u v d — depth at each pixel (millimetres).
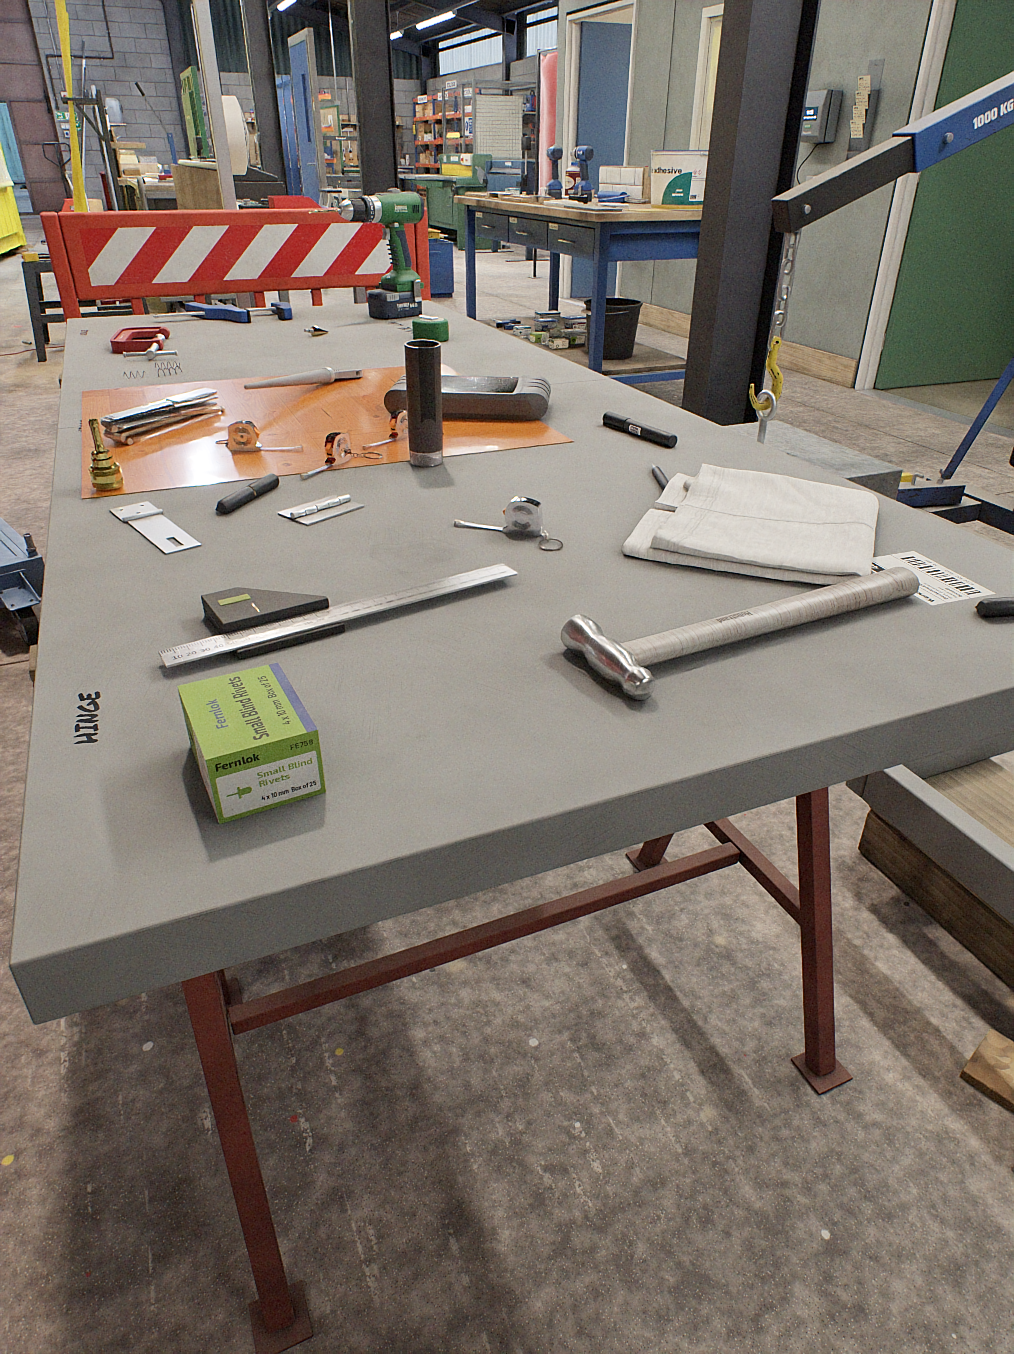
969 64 4092
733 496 912
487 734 565
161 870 456
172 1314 963
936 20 3975
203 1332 949
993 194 4481
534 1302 976
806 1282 996
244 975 1361
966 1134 1148
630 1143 1134
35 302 5173
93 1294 980
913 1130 1153
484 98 13383
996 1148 1132
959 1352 938
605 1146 1131
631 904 1497
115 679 621
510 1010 1309
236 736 483
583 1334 950
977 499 2734
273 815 494
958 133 1835
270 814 495
